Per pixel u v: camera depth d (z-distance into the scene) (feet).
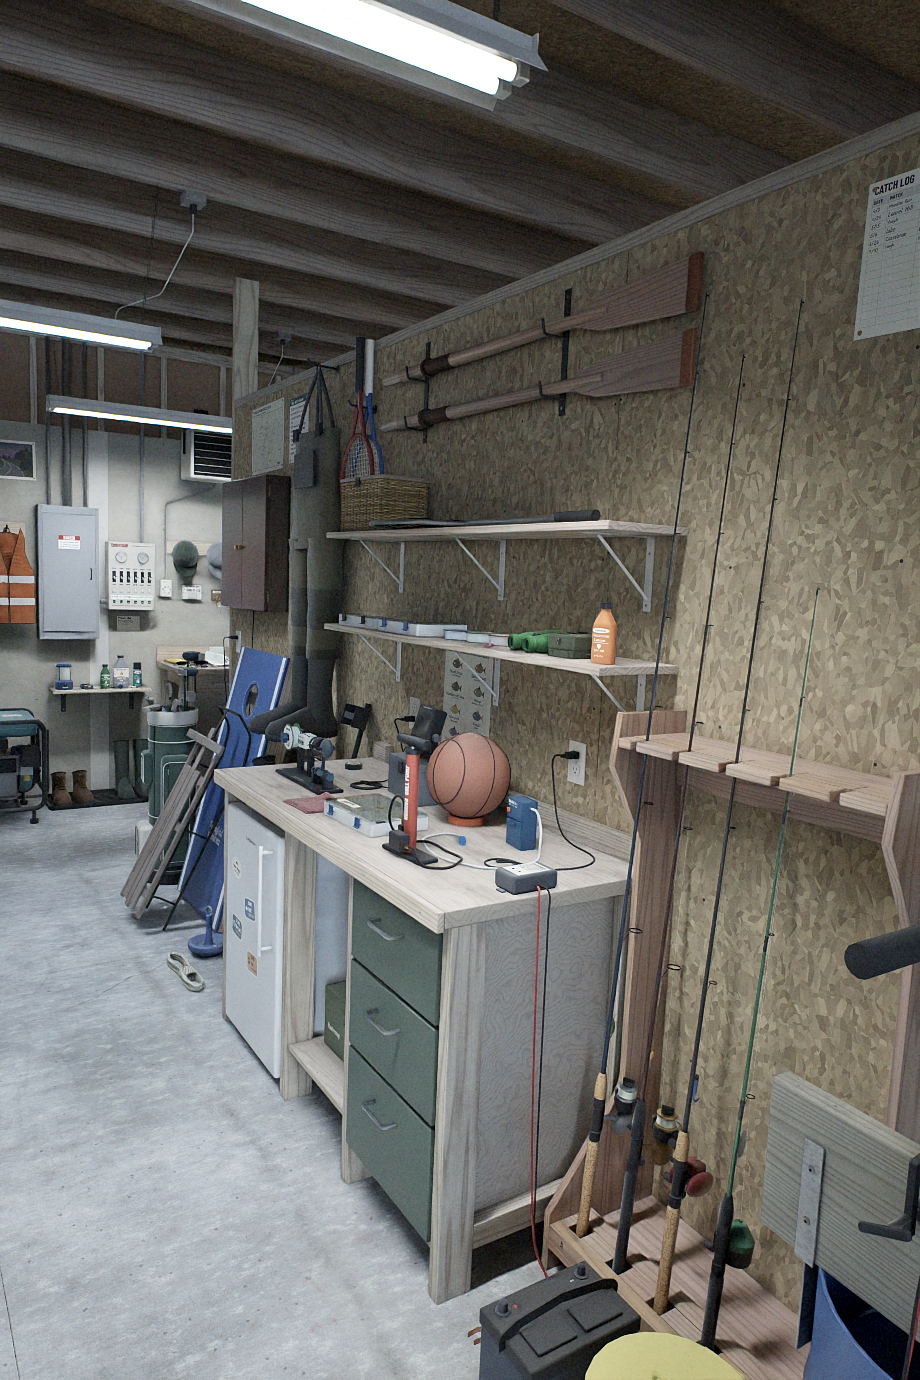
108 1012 10.761
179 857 14.985
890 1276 4.052
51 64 9.247
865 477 5.741
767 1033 6.511
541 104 9.988
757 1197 6.629
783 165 12.013
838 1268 4.275
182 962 12.107
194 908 13.906
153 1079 9.403
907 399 5.493
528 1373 5.335
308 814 8.585
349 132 10.948
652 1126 6.744
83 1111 8.806
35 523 19.603
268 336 20.775
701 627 6.922
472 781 8.131
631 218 13.305
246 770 10.336
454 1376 6.063
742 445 6.546
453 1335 6.390
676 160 11.067
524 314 8.677
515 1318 5.699
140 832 14.979
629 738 6.696
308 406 13.022
